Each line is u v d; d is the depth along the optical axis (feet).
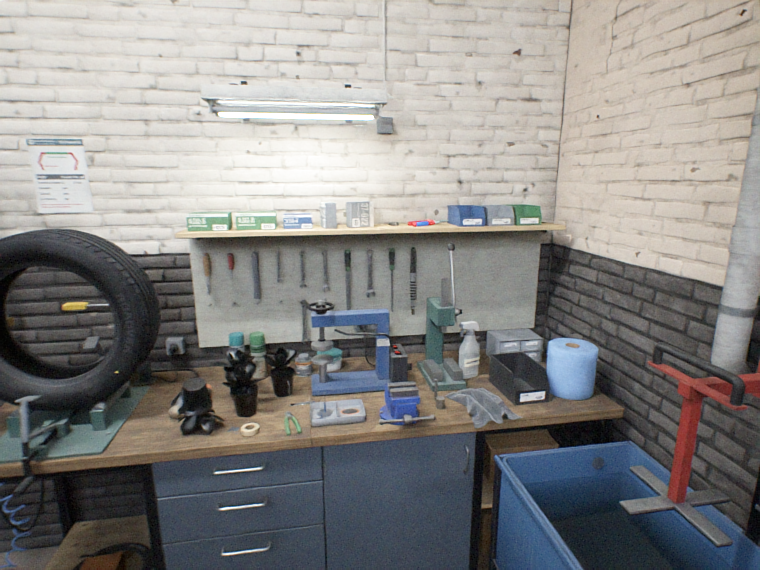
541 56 6.944
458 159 7.078
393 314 7.412
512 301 7.718
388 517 5.660
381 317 6.197
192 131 6.362
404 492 5.616
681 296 5.069
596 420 5.918
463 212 7.133
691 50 4.801
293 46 6.346
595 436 6.096
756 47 4.129
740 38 4.265
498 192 7.306
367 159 6.848
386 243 7.126
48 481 7.146
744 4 4.230
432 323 6.770
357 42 6.462
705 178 4.694
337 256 7.043
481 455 5.722
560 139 7.343
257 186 6.674
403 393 5.227
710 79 4.604
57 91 5.992
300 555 5.570
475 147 7.079
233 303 6.938
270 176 6.682
